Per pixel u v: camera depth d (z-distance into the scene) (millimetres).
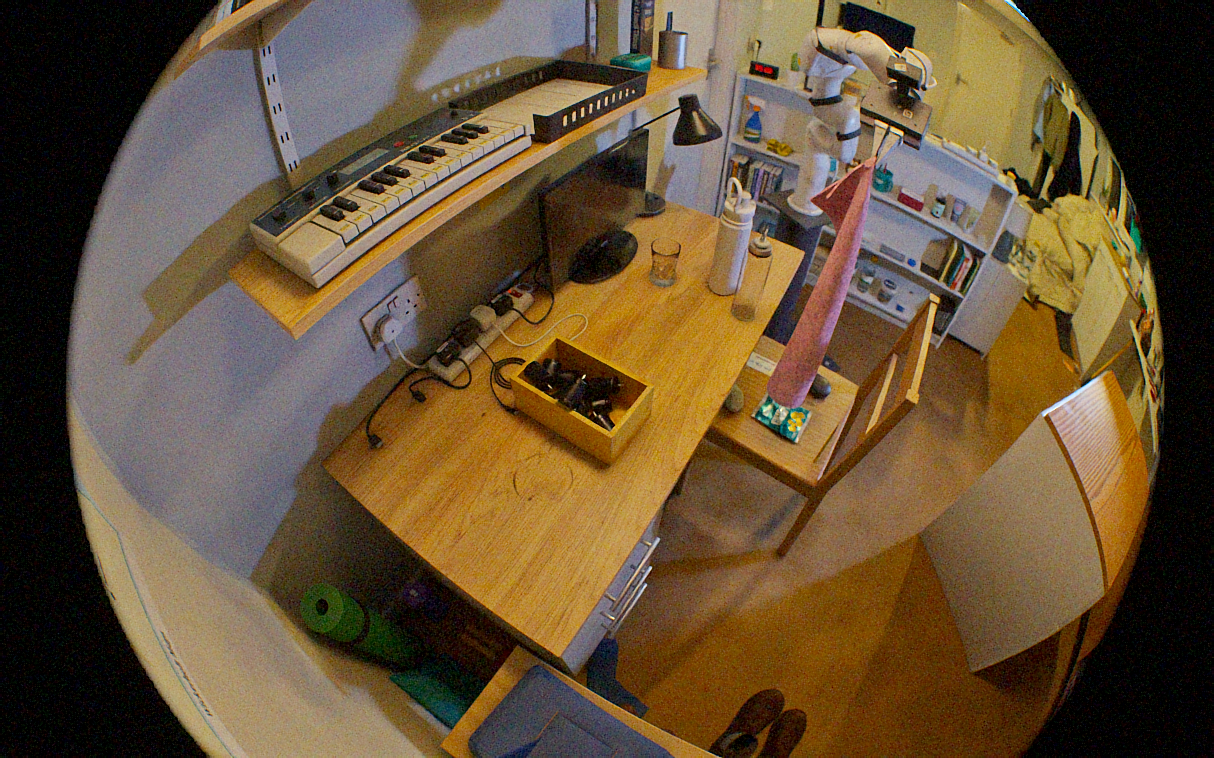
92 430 314
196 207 422
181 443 522
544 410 875
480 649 1263
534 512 807
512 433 906
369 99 601
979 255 1759
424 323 975
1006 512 1070
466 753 652
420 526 780
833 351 2077
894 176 1803
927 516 1557
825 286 878
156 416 462
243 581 684
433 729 838
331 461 849
